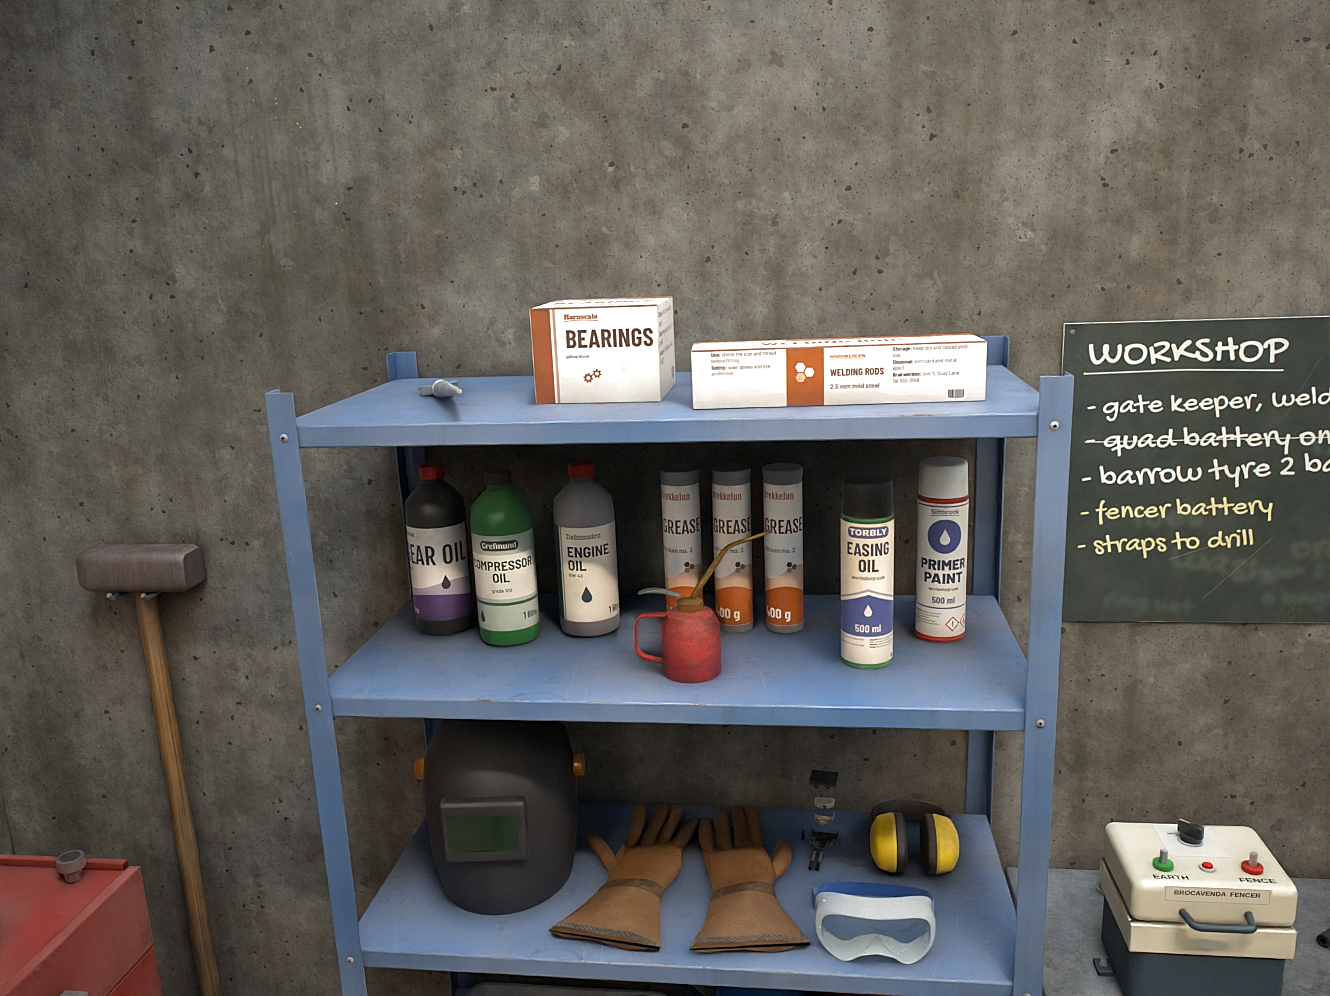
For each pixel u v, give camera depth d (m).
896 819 1.575
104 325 1.740
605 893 1.532
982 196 1.519
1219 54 1.437
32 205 1.706
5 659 1.921
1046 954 1.549
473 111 1.582
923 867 1.597
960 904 1.508
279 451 1.298
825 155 1.533
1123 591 1.625
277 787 1.912
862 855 1.633
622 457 1.681
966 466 1.425
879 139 1.518
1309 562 1.578
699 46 1.520
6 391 1.792
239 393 1.738
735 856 1.598
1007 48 1.469
